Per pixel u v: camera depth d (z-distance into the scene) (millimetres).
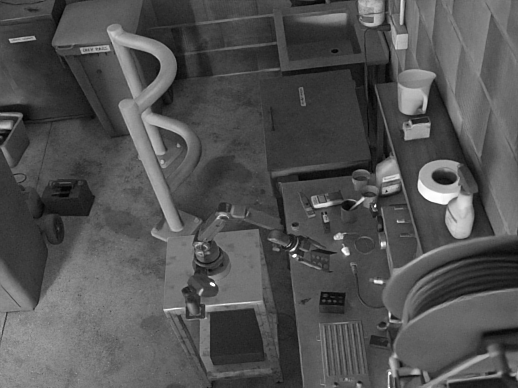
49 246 3912
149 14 4390
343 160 2912
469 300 1071
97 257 3817
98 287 3671
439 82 2420
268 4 4382
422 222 2020
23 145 4479
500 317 1123
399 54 3150
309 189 2845
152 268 3722
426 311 1093
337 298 2419
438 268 1168
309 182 2873
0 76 4316
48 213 4096
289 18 3794
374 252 2585
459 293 1115
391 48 3327
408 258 2426
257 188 4054
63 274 3758
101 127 4604
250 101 4624
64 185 3990
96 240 3906
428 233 1989
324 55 3849
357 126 3051
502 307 1097
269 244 3751
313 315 2422
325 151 2962
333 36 3917
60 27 3884
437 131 2282
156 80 3218
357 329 2348
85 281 3708
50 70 4277
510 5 1590
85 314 3557
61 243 3918
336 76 3315
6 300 3465
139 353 3361
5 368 3379
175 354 3336
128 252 3818
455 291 1123
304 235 2678
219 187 4094
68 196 3923
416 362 1256
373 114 4163
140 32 3937
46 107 4533
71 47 3767
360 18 3282
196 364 2966
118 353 3373
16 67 4240
